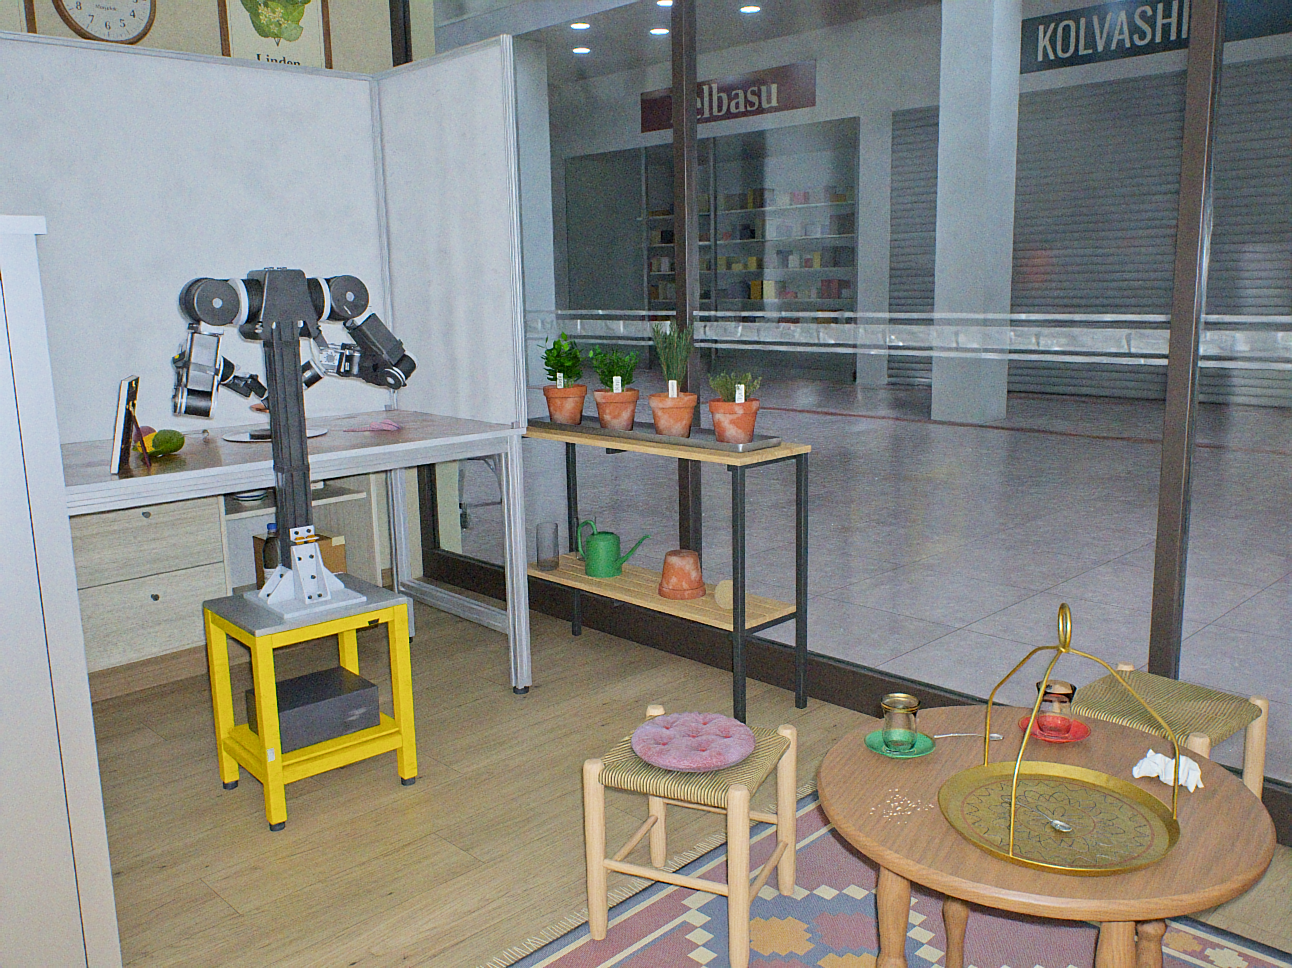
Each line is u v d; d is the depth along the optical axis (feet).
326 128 11.118
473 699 10.583
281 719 8.207
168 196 10.168
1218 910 6.853
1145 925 5.576
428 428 10.332
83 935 5.084
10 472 4.202
